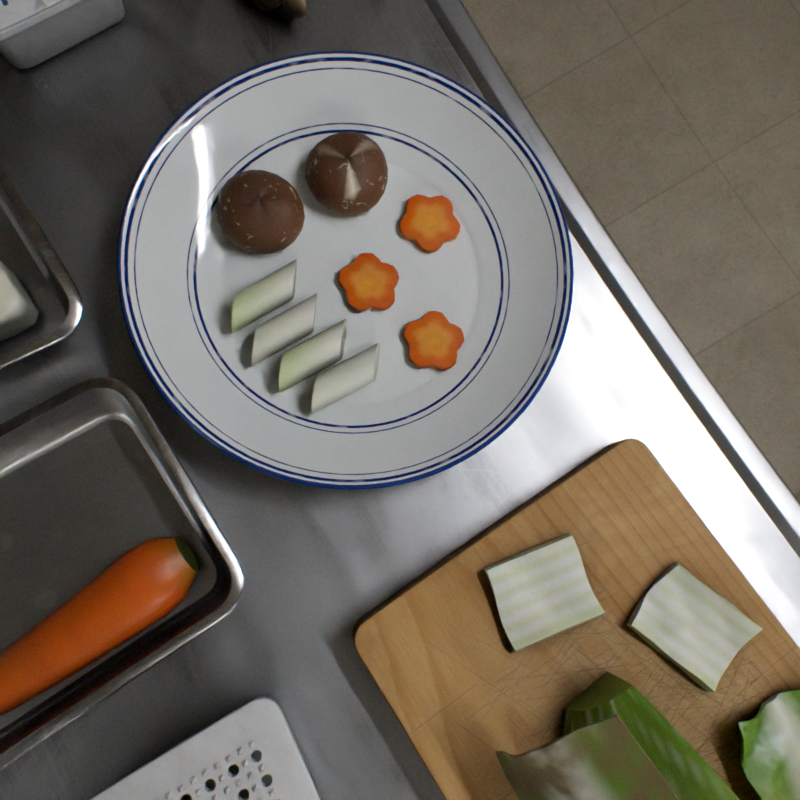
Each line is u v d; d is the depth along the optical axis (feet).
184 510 1.485
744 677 1.449
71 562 1.453
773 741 1.410
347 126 1.607
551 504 1.474
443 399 1.523
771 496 1.587
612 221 4.733
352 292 1.548
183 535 1.478
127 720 1.417
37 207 1.572
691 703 1.431
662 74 4.933
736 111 4.930
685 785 1.199
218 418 1.431
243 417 1.455
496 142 1.579
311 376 1.526
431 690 1.393
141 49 1.652
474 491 1.547
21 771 1.391
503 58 4.861
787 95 4.975
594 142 4.816
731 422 1.608
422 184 1.621
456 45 1.717
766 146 4.904
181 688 1.434
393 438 1.484
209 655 1.447
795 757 1.408
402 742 1.451
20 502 1.464
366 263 1.562
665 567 1.472
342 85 1.581
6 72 1.615
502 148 1.578
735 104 4.937
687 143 4.866
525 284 1.561
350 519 1.515
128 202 1.462
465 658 1.408
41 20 1.488
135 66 1.644
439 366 1.528
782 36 5.041
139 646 1.427
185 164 1.522
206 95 1.515
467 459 1.558
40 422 1.405
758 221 4.812
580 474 1.489
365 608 1.487
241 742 1.265
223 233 1.557
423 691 1.391
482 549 1.446
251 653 1.454
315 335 1.497
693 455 1.602
